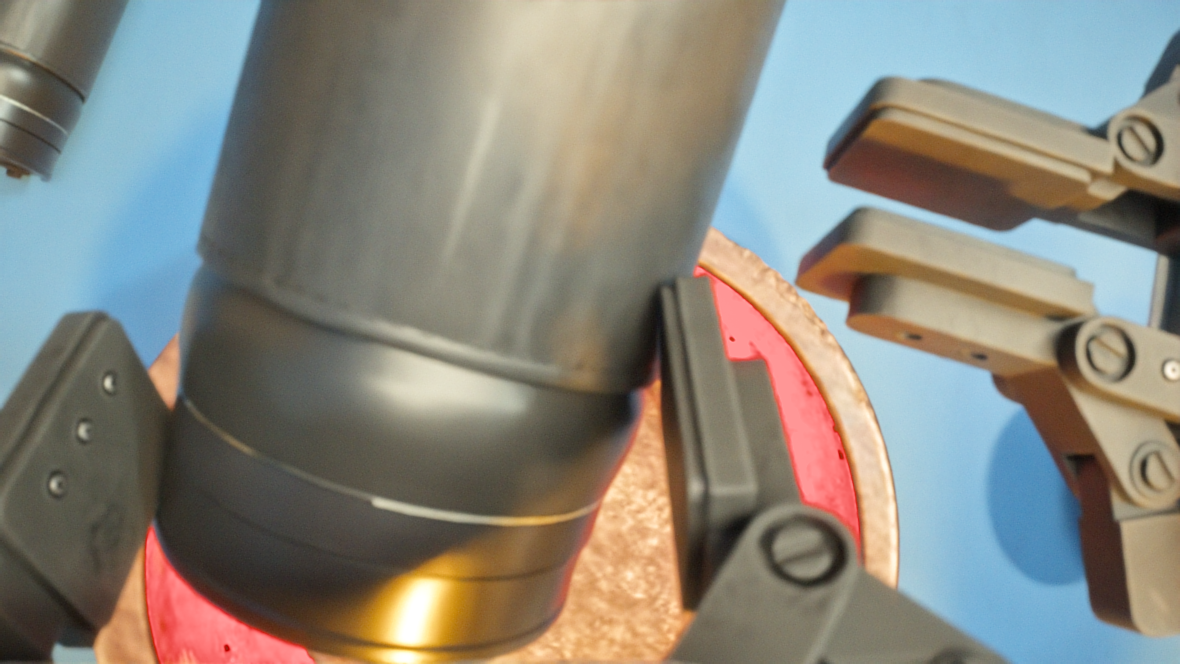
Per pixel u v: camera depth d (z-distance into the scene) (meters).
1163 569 0.121
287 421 0.103
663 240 0.112
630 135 0.102
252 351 0.104
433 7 0.093
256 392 0.104
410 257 0.098
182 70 0.433
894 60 0.547
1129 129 0.126
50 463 0.099
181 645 0.346
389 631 0.111
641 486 0.460
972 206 0.142
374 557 0.107
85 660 0.402
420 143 0.096
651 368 0.124
